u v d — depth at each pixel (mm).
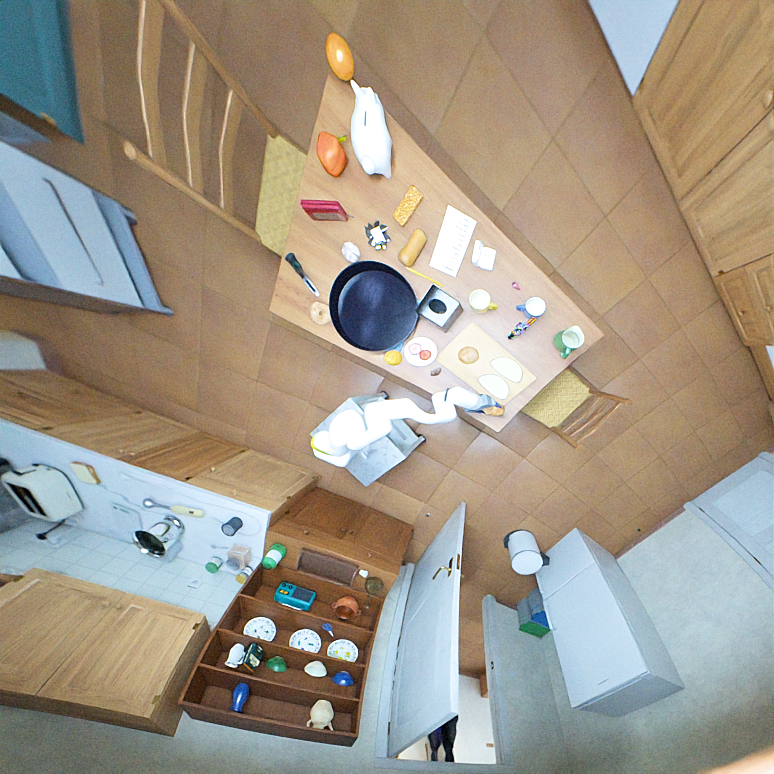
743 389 1245
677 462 1916
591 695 1805
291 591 1427
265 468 1113
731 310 701
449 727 3622
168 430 639
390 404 632
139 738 599
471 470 1835
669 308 789
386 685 1761
